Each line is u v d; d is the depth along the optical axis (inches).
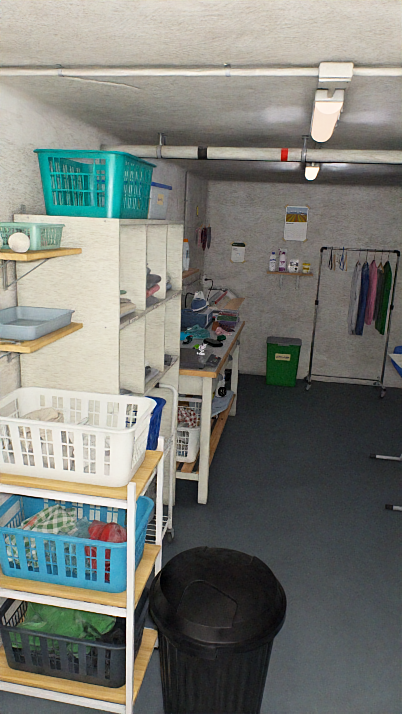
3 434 73.13
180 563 71.51
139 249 88.20
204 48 51.33
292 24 44.08
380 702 79.57
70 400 81.13
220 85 65.38
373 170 157.49
